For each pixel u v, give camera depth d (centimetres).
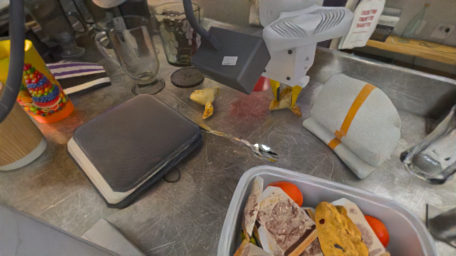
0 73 28.1
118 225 24.3
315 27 18.9
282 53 25.7
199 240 23.2
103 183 26.2
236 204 19.2
